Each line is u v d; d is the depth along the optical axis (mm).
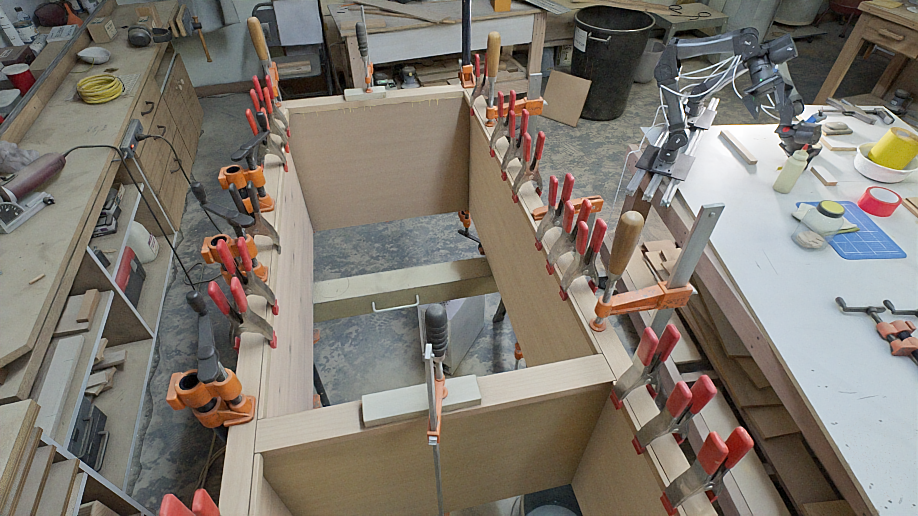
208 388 622
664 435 660
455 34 2955
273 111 1215
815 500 1465
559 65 4408
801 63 4447
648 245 2299
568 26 3911
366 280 1511
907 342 1246
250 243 817
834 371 1226
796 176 1717
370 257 2598
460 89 1439
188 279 2270
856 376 1215
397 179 1604
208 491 1726
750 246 1566
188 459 1810
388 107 1421
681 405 556
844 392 1182
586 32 3265
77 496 1297
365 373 2077
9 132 1746
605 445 837
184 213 2880
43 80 2038
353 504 880
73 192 1561
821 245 1545
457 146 1565
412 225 2790
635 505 755
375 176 1578
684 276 739
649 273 2165
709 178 1844
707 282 1572
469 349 2165
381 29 2765
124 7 2944
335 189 1579
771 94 3987
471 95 1326
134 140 2012
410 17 2875
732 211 1698
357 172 1553
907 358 1252
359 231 2753
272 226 920
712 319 1891
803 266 1499
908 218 1666
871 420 1129
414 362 2116
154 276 2338
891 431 1109
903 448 1080
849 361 1247
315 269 2534
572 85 3525
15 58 2184
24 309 1203
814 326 1330
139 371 1951
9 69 1999
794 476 1517
